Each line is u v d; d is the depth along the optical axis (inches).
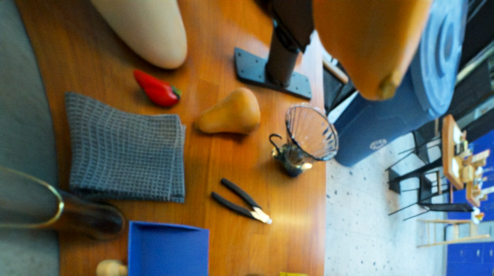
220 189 9.13
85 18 6.28
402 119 32.63
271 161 10.41
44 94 5.85
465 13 29.32
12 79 5.33
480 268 94.01
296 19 6.44
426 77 25.56
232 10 8.72
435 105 28.37
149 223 6.80
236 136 9.32
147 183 7.05
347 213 61.10
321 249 12.47
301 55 11.15
